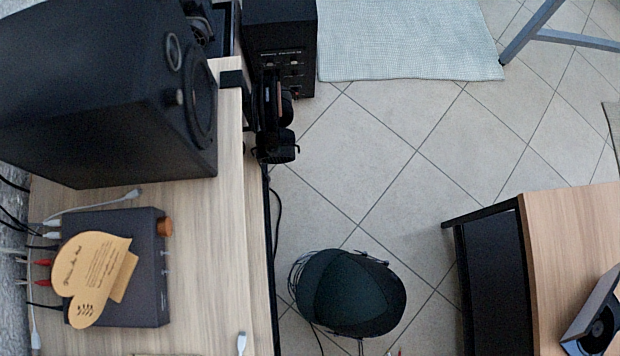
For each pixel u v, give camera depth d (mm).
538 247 556
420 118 1094
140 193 488
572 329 485
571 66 1174
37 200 485
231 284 465
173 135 331
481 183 1048
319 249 994
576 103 1132
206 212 488
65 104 251
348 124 1084
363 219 1016
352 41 1153
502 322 834
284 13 717
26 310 464
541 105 1122
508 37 1189
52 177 409
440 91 1120
